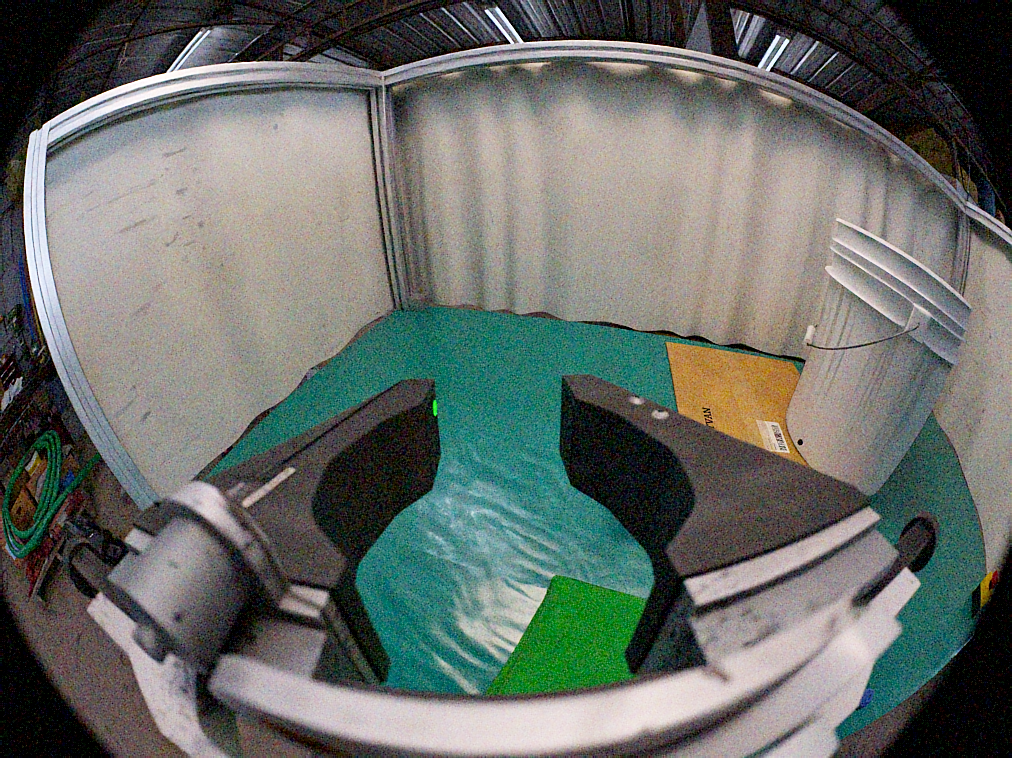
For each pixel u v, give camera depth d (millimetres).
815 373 391
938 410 369
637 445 70
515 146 652
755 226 561
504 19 2764
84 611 414
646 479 67
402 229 823
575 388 94
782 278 583
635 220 665
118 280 266
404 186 803
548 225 745
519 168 678
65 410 1291
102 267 233
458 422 553
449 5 2567
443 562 357
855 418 305
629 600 287
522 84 569
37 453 702
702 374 618
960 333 126
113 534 888
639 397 82
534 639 265
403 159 760
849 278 292
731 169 522
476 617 302
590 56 452
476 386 629
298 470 54
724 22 674
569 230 714
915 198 273
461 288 911
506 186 718
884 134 231
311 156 554
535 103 594
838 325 328
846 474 327
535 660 246
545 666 241
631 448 72
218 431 483
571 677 230
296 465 56
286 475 52
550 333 780
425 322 857
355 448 66
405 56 3924
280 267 577
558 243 748
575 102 555
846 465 325
